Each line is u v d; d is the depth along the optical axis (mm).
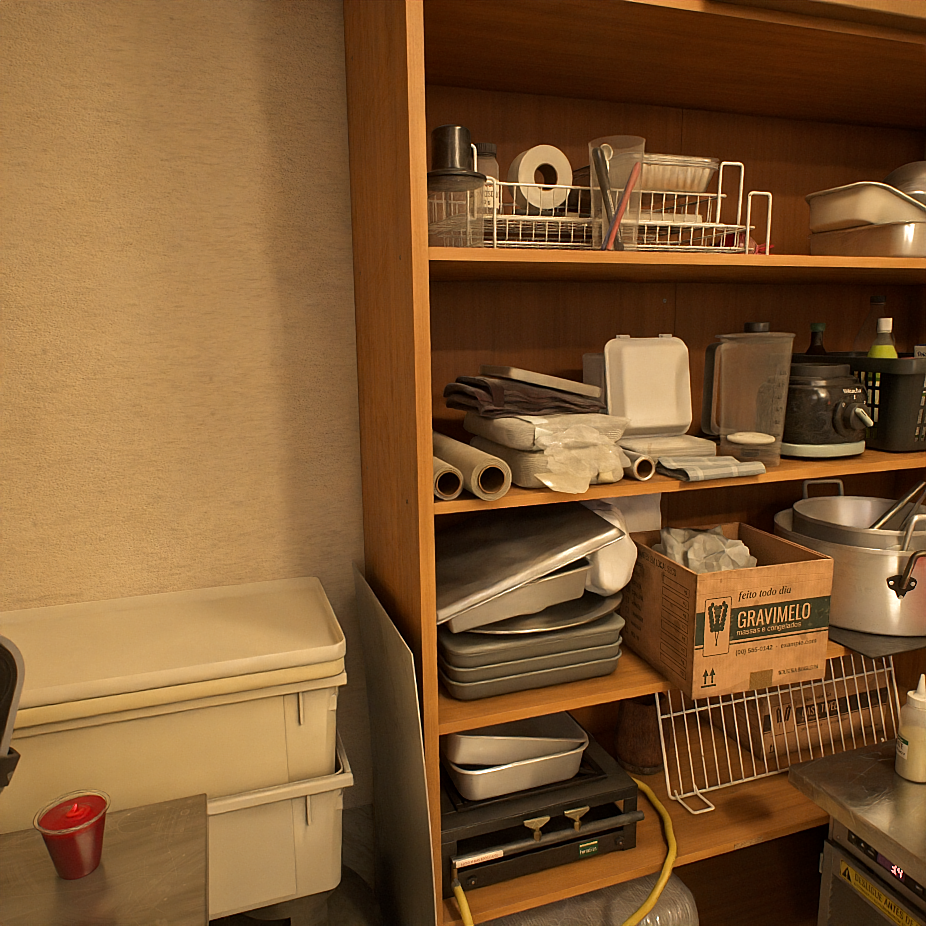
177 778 1216
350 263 1515
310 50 1425
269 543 1554
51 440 1389
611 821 1416
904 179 1550
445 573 1324
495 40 1271
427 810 1178
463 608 1227
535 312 1649
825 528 1608
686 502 1866
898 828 1207
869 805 1265
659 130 1675
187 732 1204
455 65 1388
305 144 1449
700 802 1608
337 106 1457
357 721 1686
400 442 1227
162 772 1205
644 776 1704
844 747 1767
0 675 420
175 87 1360
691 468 1290
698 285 1774
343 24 1436
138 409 1429
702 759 1768
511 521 1435
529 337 1654
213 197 1411
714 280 1674
